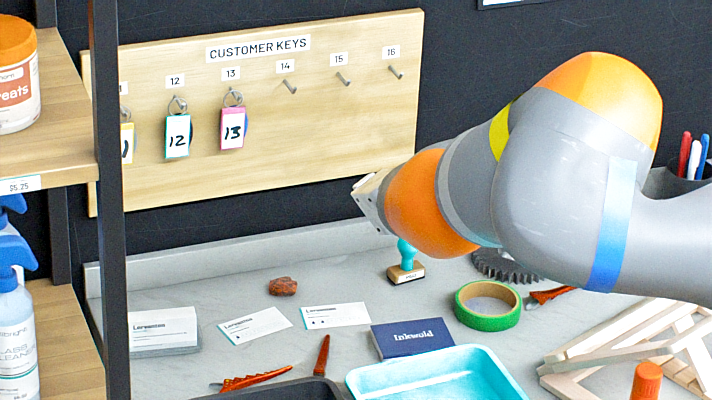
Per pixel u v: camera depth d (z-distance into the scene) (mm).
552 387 2124
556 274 1559
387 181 2030
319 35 2164
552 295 2290
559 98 1559
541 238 1536
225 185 2235
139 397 2082
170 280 2284
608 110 1544
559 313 2276
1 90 1755
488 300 2294
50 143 1776
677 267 1533
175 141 2144
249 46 2134
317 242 2342
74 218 2195
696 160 2415
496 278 2332
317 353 2176
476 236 1766
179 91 2132
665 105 2463
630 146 1546
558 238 1533
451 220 1784
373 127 2272
